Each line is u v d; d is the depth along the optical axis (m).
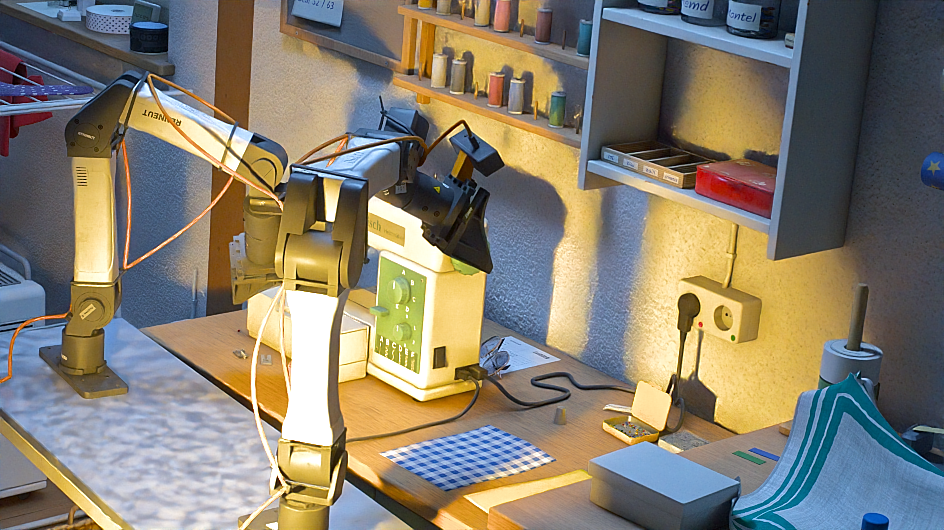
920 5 2.483
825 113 2.524
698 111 2.815
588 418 2.838
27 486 4.080
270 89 3.678
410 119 2.460
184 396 2.750
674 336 2.921
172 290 4.076
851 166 2.595
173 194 4.016
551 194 3.093
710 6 2.634
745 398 2.824
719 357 2.853
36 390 2.727
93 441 2.571
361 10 3.398
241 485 2.474
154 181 4.069
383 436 2.701
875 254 2.598
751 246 2.772
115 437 2.590
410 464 2.620
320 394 2.232
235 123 2.707
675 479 2.237
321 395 2.232
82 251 2.722
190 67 3.891
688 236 2.867
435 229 2.492
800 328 2.722
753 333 2.779
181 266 4.033
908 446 2.250
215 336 3.046
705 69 2.792
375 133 2.386
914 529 2.212
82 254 2.723
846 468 2.285
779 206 2.522
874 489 2.263
